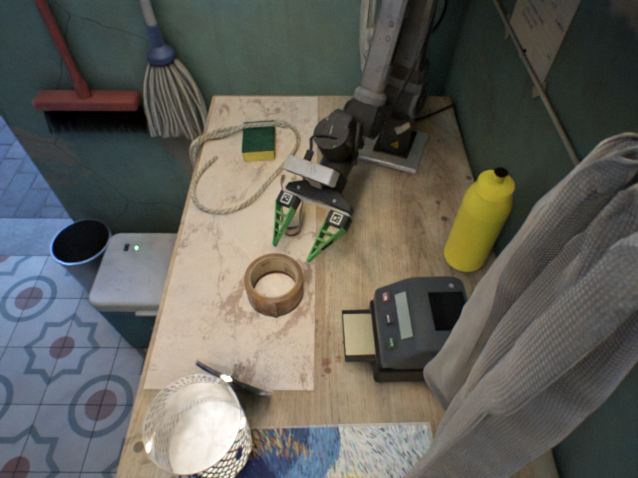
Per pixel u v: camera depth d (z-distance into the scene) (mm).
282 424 639
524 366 139
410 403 657
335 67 1146
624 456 479
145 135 1326
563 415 161
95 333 1615
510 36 775
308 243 833
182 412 633
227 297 763
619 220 121
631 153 123
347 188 924
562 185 139
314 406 654
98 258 1497
